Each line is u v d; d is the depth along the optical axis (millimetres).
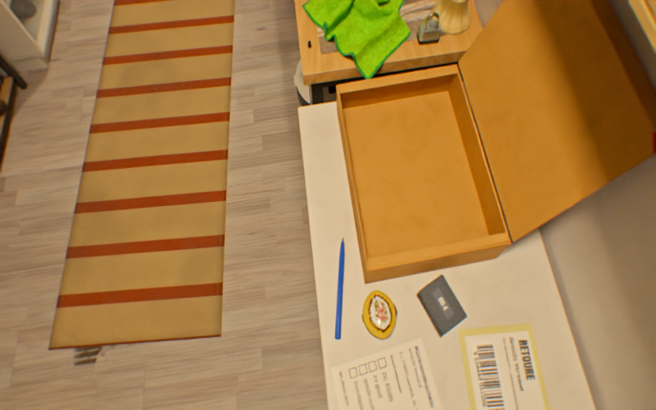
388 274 609
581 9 485
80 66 1951
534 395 564
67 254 1599
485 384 572
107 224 1639
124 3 2086
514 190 578
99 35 2018
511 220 582
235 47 1950
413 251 584
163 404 1389
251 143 1752
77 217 1656
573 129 492
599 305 540
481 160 644
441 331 584
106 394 1408
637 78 404
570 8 498
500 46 606
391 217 668
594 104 468
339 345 602
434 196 678
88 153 1766
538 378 571
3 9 1670
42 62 1925
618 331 510
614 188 490
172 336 1468
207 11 2040
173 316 1494
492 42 622
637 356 482
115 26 2031
